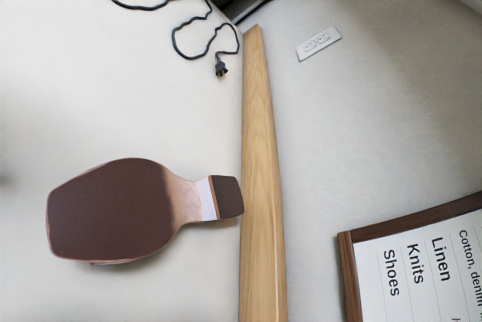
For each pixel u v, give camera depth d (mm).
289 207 347
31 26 180
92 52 245
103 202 142
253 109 479
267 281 282
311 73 443
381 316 187
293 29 573
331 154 334
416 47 287
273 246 302
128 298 188
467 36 223
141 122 280
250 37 676
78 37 232
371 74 335
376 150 283
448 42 246
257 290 285
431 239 187
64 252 110
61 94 199
